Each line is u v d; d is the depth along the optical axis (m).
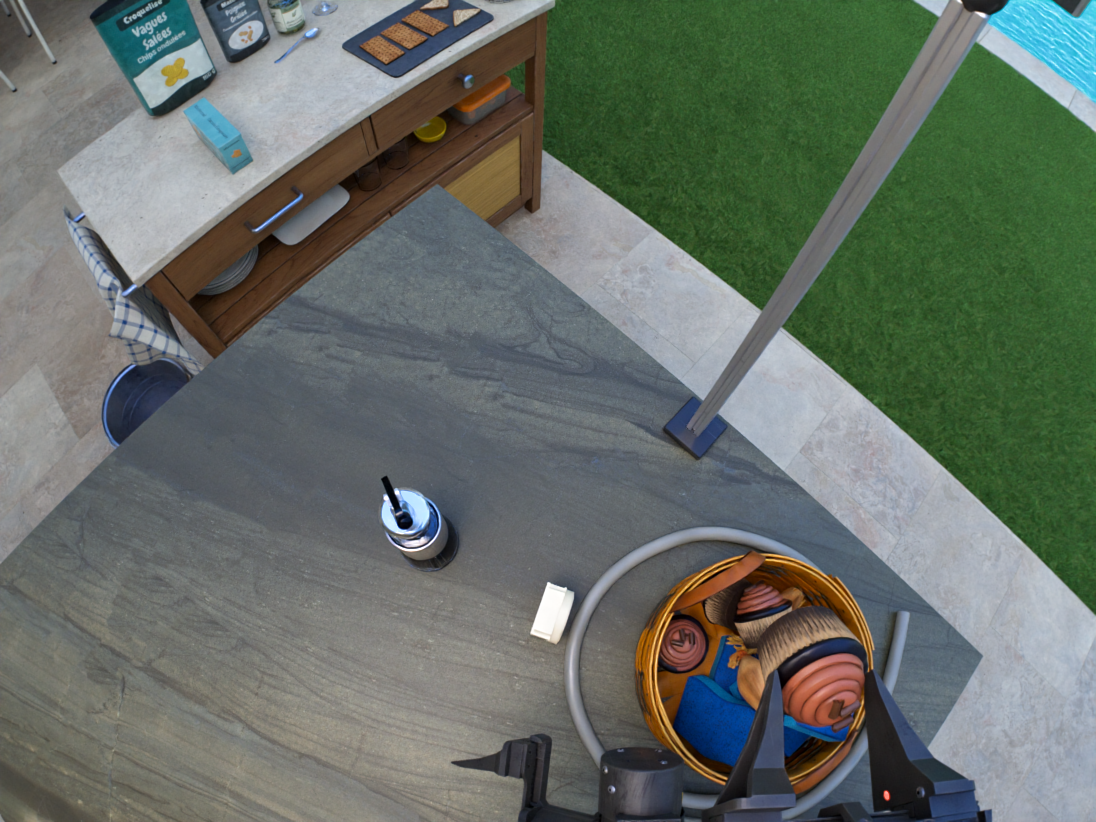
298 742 0.622
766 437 1.761
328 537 0.713
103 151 1.103
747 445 0.773
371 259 0.861
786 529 0.733
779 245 2.043
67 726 0.603
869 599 0.701
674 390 0.798
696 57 2.411
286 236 1.398
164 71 1.054
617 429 0.776
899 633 0.670
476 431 0.769
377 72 1.184
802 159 2.197
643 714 0.631
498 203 1.832
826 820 0.255
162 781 0.591
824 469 1.729
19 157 2.155
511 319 0.830
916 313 1.949
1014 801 1.354
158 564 0.688
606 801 0.396
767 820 0.248
